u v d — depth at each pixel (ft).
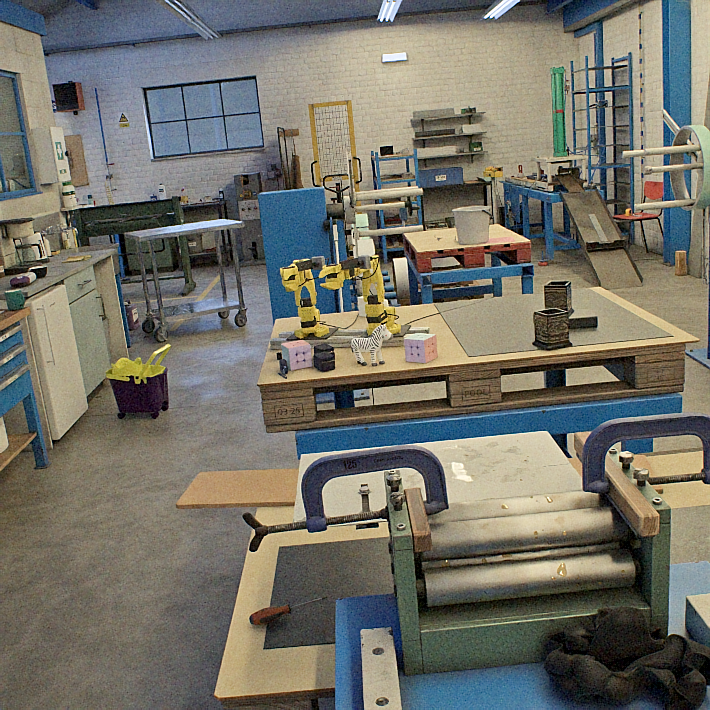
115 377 15.596
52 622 8.978
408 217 32.112
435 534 3.554
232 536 10.643
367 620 3.959
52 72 35.442
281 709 4.185
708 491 5.813
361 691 3.444
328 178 31.935
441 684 3.438
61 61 35.334
